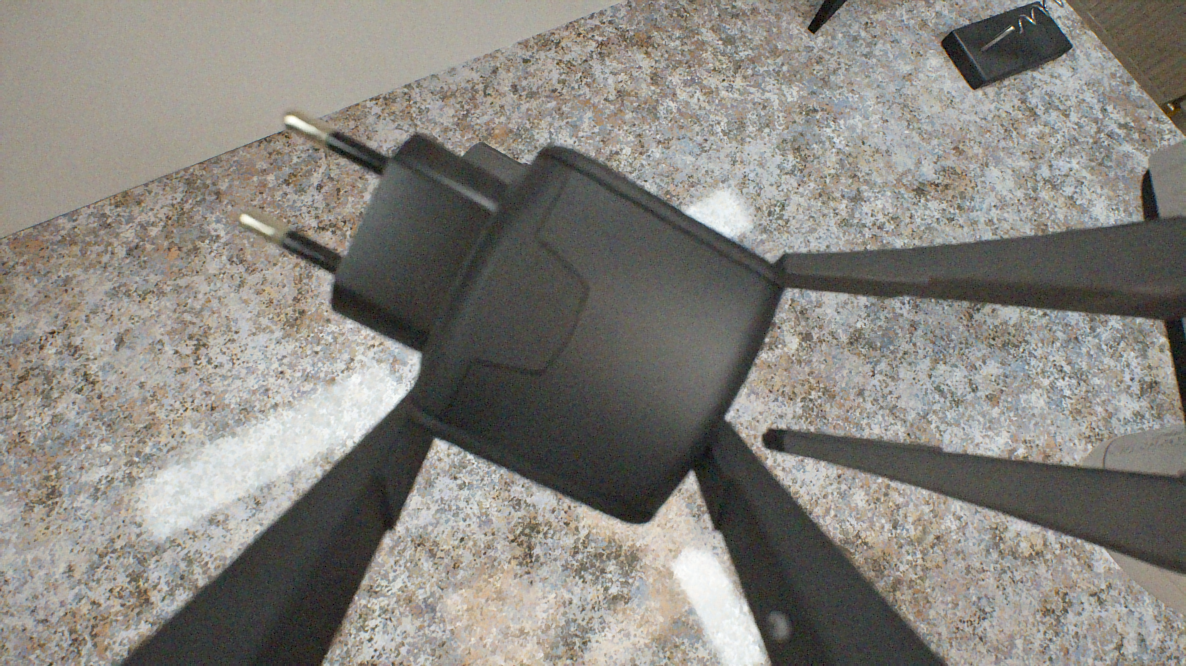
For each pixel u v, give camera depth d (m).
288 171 0.419
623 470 0.068
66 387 0.360
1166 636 0.391
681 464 0.068
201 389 0.369
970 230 0.470
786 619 0.051
